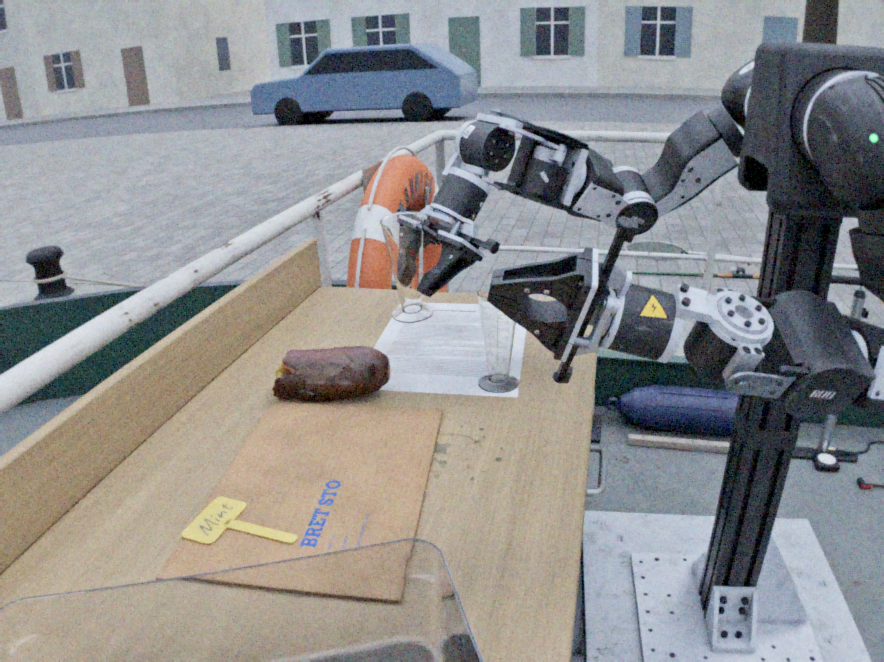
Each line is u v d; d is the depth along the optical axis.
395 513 0.595
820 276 0.671
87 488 0.636
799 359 0.494
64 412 0.612
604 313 0.494
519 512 0.596
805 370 0.486
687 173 0.800
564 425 0.728
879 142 0.446
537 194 0.797
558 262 0.506
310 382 0.779
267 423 0.747
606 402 2.256
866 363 0.496
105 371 2.601
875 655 1.311
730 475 0.821
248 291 0.932
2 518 0.529
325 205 1.268
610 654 0.862
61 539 0.574
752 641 0.832
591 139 1.999
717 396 2.121
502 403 0.777
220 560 0.543
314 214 1.243
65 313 2.467
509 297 0.515
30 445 0.561
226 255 0.942
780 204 0.600
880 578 1.519
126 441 0.694
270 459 0.681
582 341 0.519
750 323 0.480
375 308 1.070
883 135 0.444
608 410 2.353
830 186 0.514
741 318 0.487
